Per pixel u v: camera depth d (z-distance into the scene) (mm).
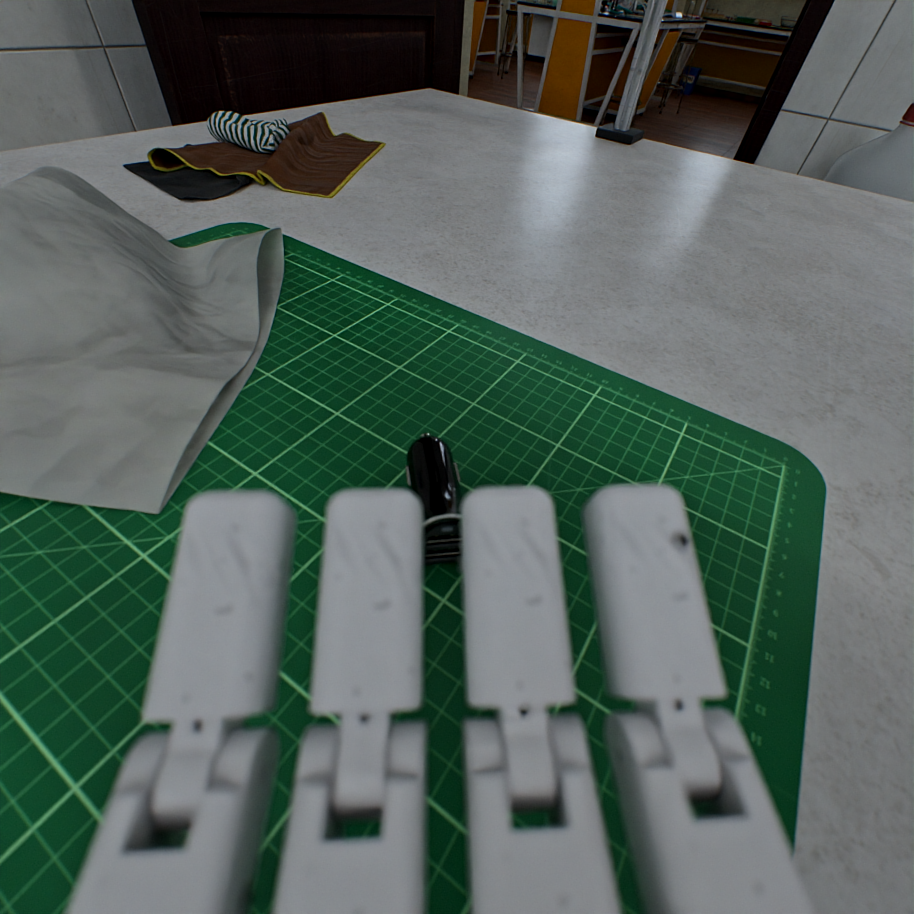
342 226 381
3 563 156
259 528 61
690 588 60
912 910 117
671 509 64
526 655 56
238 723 58
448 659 147
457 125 665
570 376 259
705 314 331
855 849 125
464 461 207
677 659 56
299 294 294
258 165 441
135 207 370
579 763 52
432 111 714
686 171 602
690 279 370
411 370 250
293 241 347
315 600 156
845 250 449
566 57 4008
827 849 124
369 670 54
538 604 58
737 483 213
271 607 59
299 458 199
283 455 200
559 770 52
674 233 439
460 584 165
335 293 299
